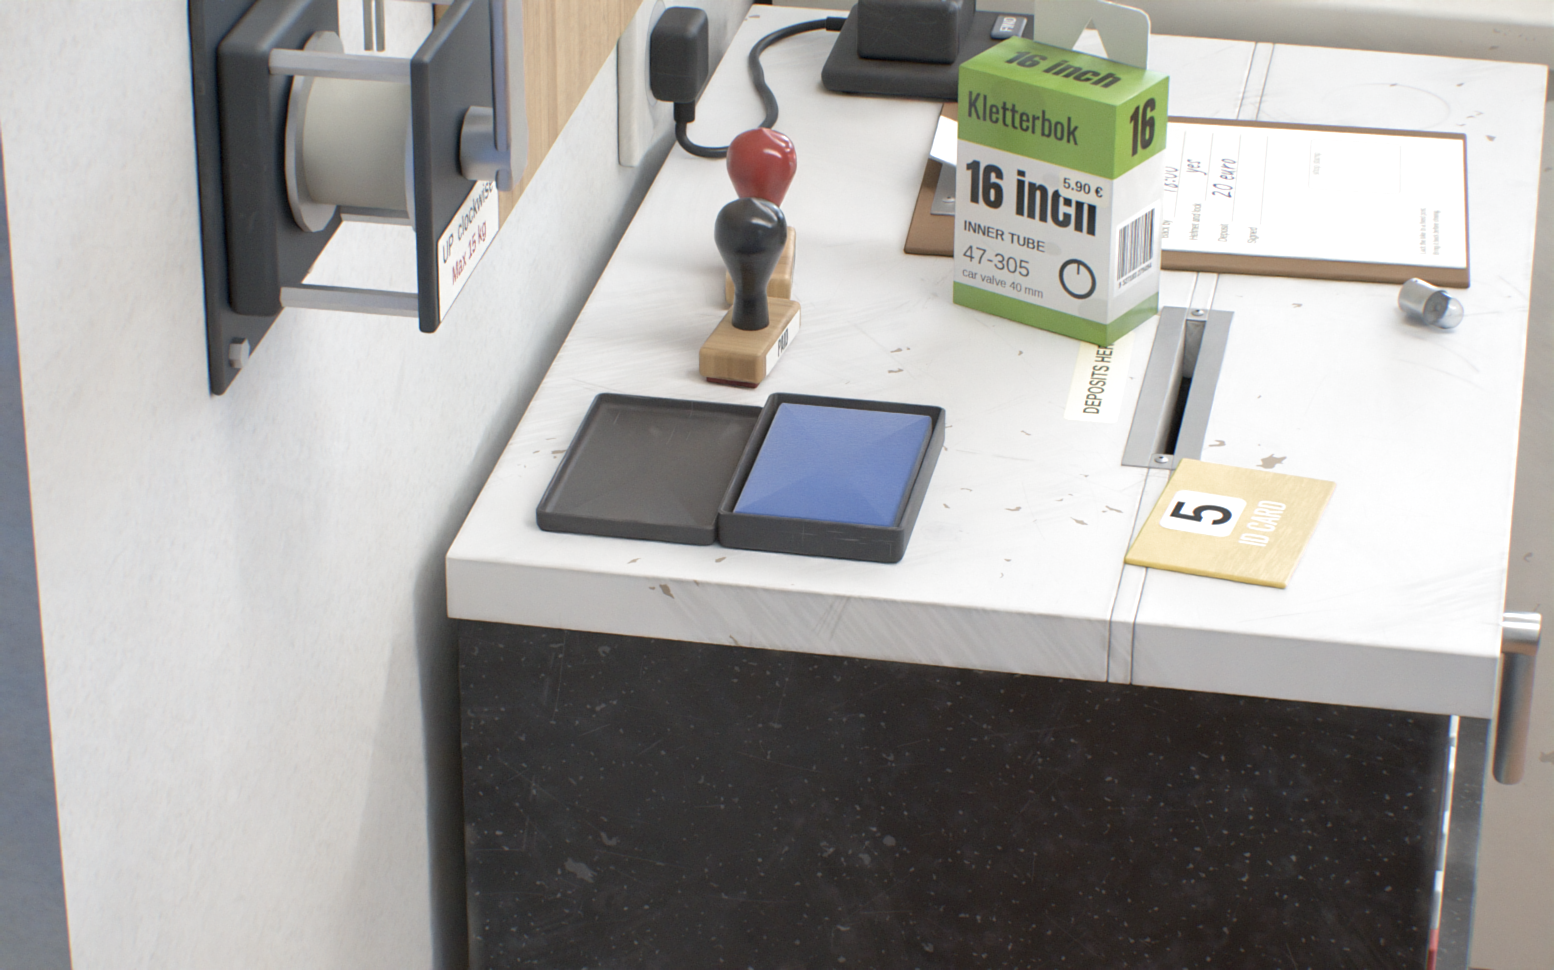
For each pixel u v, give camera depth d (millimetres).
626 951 1728
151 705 1348
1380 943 1659
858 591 1628
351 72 1328
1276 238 1913
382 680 1631
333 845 1582
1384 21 2191
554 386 1785
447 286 1368
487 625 1670
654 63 1967
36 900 1284
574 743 1687
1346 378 1796
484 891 1728
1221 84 2091
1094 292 1812
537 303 1832
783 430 1718
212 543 1397
